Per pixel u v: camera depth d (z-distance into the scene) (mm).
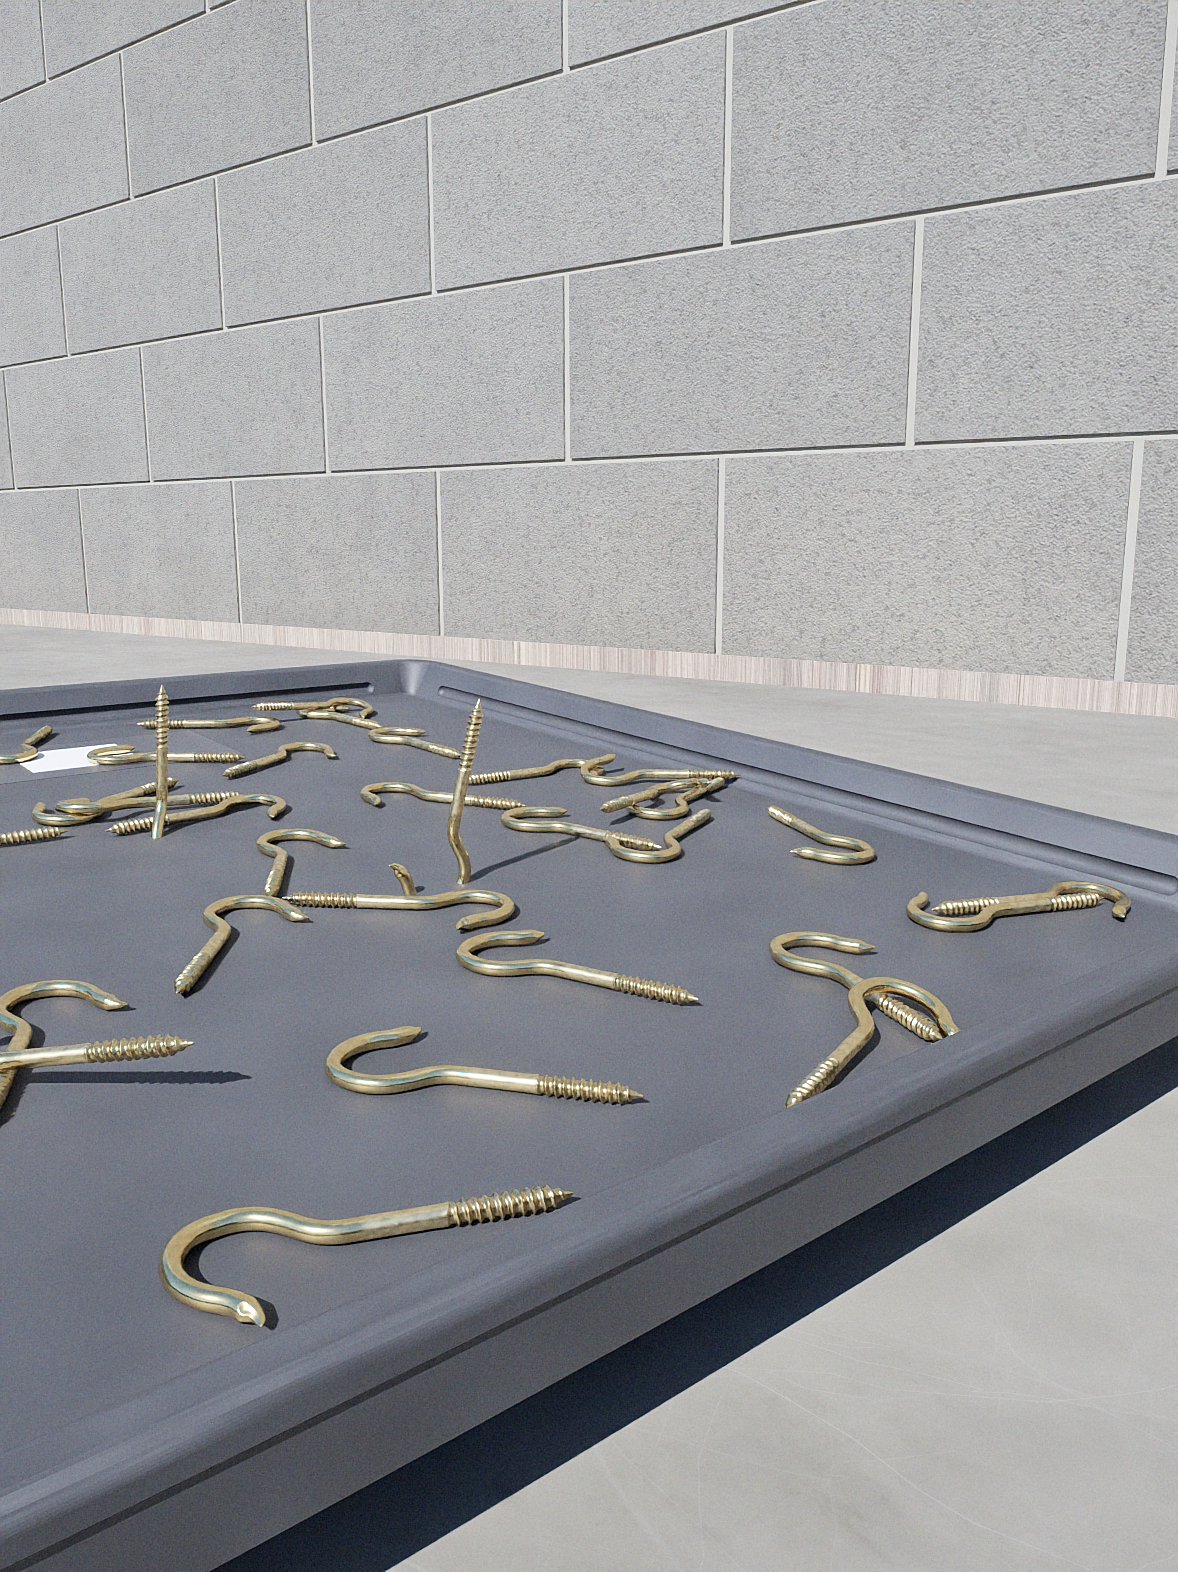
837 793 559
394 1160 260
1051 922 419
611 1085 286
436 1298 182
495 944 380
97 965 358
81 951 368
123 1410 158
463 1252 193
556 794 573
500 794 570
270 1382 164
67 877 435
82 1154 258
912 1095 253
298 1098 285
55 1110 275
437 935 390
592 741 685
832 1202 242
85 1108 277
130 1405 159
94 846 472
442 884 440
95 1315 208
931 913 425
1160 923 421
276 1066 300
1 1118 271
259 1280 219
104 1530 151
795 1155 229
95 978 349
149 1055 277
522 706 740
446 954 375
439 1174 255
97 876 437
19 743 647
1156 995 321
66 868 445
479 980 356
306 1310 212
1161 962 325
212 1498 161
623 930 400
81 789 557
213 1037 314
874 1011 342
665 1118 281
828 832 523
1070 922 419
